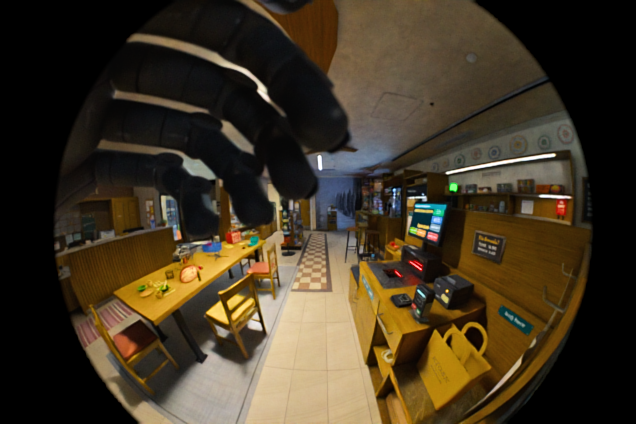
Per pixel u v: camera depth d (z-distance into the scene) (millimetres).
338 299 2003
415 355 512
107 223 1539
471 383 183
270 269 1886
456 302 541
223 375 738
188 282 999
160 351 665
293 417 514
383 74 1034
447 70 719
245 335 1252
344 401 646
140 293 643
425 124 1872
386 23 449
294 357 1064
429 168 3557
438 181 2875
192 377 603
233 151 76
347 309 1773
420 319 525
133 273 1421
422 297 518
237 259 1653
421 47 582
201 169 4020
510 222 396
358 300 1282
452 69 679
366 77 1117
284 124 69
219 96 55
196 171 4122
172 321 1129
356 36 624
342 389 749
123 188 2014
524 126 742
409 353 506
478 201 2050
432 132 2077
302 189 68
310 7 345
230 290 941
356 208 7334
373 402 607
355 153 3759
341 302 1929
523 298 269
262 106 62
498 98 686
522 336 197
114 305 796
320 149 53
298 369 938
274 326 1446
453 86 892
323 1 300
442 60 630
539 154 567
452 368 272
